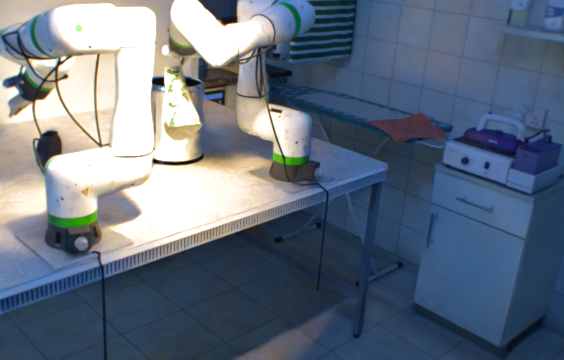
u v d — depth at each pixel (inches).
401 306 126.04
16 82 81.67
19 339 108.36
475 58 122.16
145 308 119.53
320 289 130.05
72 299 120.73
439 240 114.39
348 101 136.52
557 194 105.56
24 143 101.35
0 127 108.06
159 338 111.19
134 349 107.88
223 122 119.49
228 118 122.22
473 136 109.33
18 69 108.62
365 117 125.17
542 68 113.14
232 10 170.90
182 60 82.83
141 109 69.21
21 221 75.67
